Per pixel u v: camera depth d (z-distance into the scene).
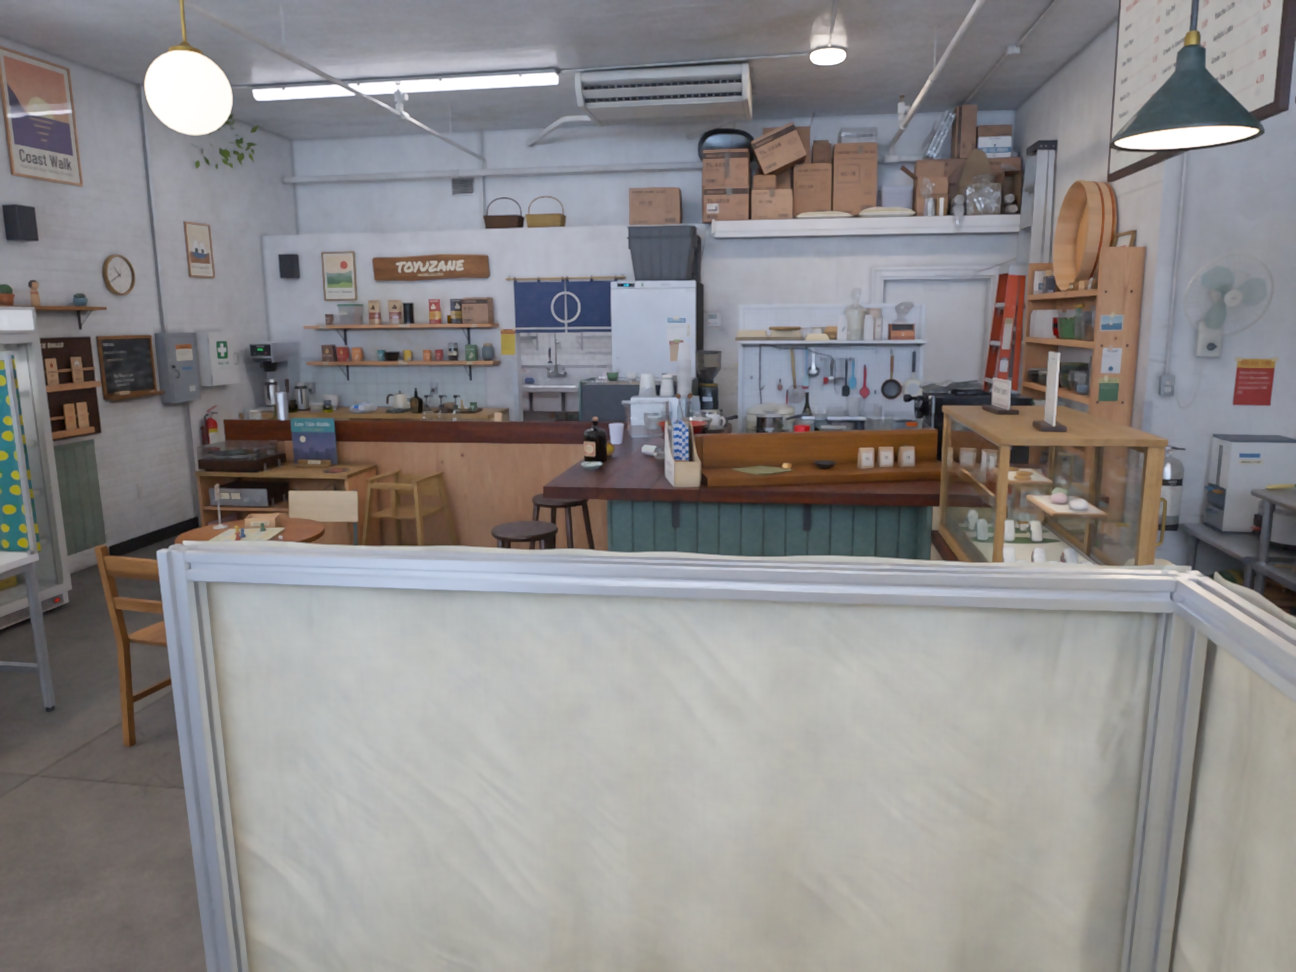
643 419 5.574
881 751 1.127
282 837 1.279
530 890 1.226
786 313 6.128
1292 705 0.858
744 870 1.170
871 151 7.524
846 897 1.176
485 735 1.205
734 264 7.751
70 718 3.871
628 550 3.794
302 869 1.285
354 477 5.741
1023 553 2.863
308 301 8.386
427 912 1.261
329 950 1.296
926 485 3.513
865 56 6.197
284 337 8.486
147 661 4.528
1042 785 1.108
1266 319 4.767
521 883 1.229
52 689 3.945
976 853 1.125
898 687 1.105
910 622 1.087
